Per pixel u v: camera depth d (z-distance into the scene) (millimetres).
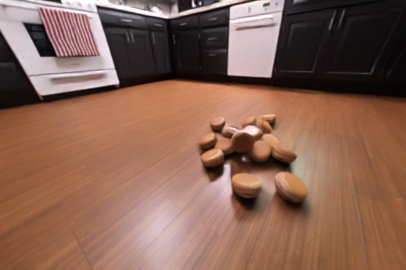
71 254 323
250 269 292
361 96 1349
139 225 374
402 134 733
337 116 956
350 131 775
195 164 577
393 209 392
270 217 383
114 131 855
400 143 664
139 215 398
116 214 402
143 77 2288
